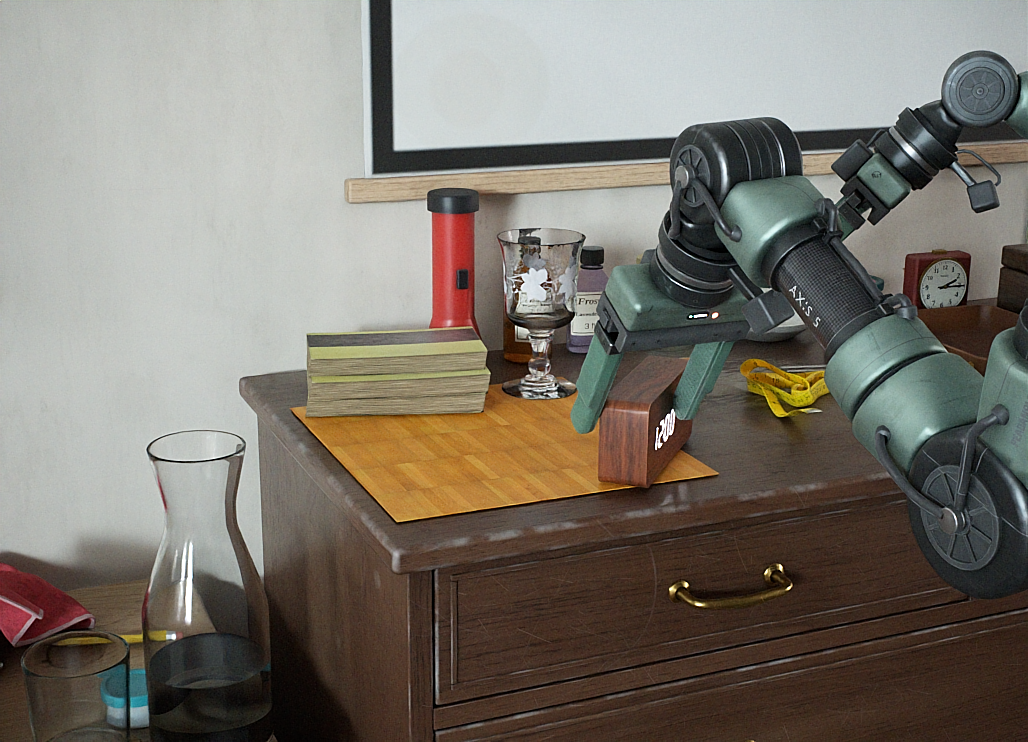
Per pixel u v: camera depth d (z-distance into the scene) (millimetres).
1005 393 788
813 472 1230
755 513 1188
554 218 1609
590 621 1177
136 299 1451
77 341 1439
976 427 795
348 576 1250
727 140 997
